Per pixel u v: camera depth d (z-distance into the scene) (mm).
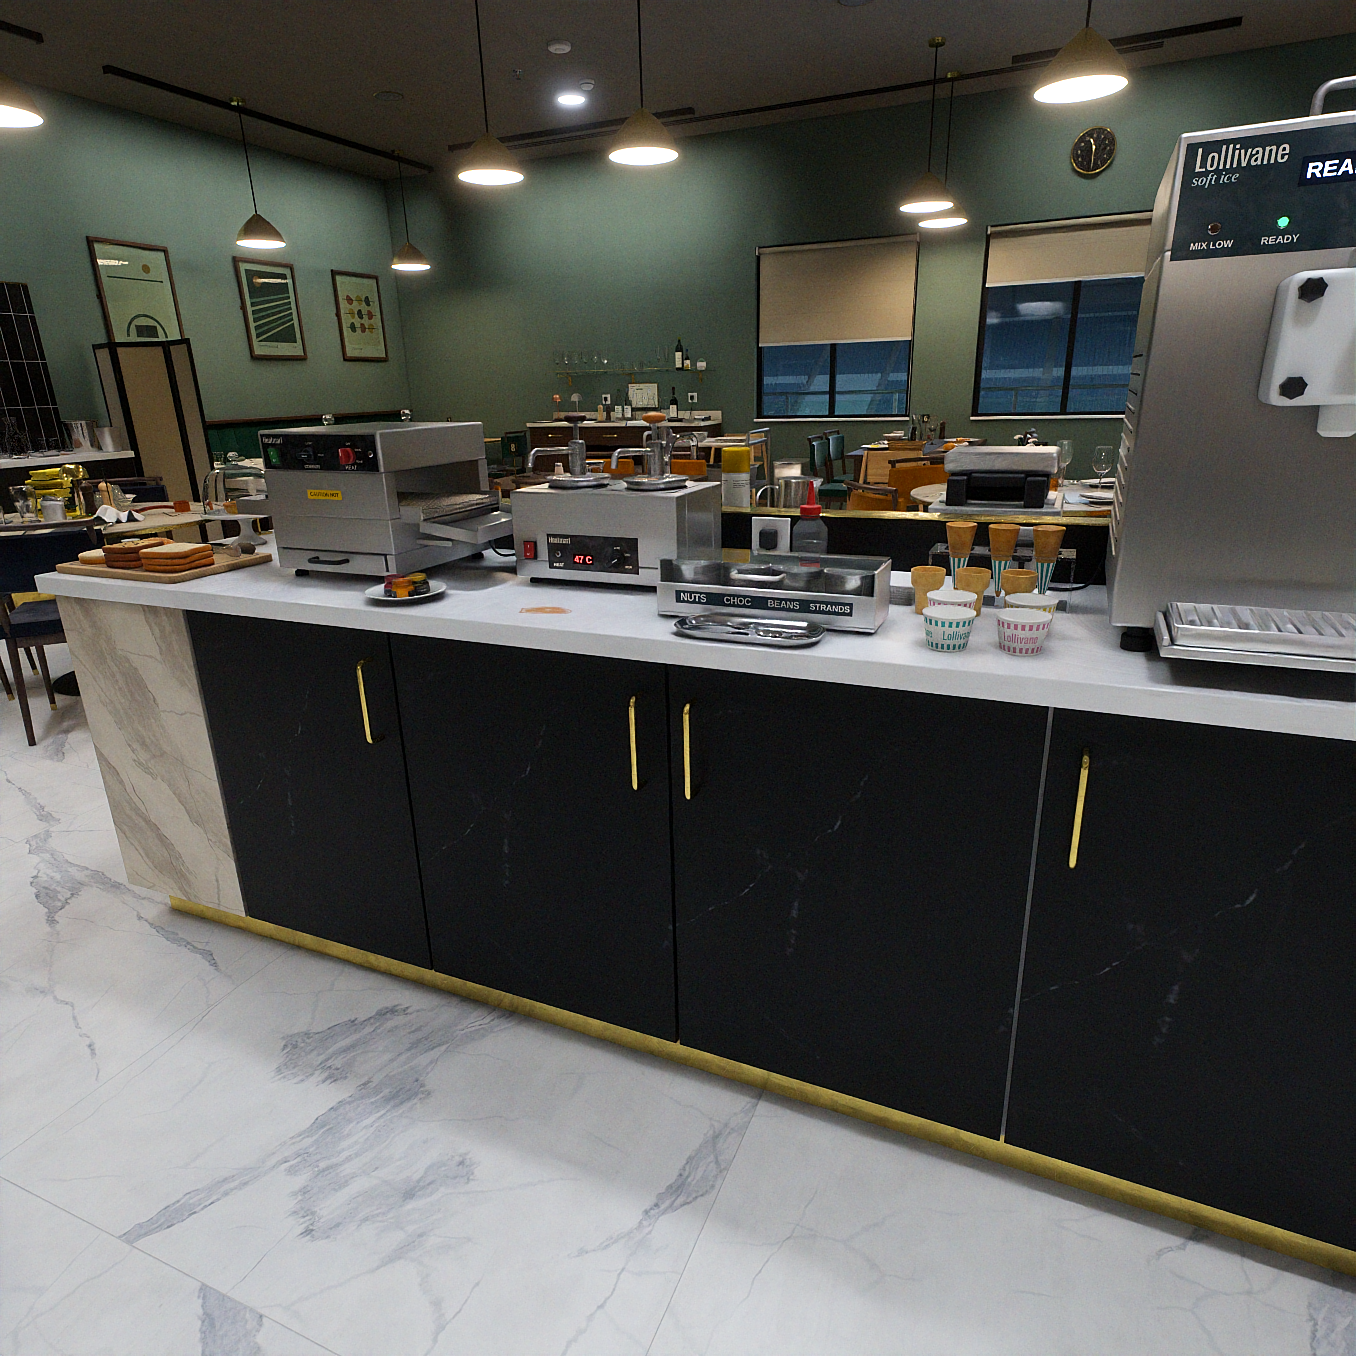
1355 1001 1142
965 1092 1423
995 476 1889
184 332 7147
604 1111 1635
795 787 1382
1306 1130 1218
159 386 6265
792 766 1373
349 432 1719
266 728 1856
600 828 1568
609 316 8374
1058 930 1276
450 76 5991
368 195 8756
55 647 4743
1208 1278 1317
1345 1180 1217
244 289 7587
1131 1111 1315
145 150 6722
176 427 6350
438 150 7851
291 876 1973
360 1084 1716
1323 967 1146
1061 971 1293
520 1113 1636
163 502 4514
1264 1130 1242
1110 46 3397
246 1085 1723
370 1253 1384
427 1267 1360
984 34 5526
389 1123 1624
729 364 8042
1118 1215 1414
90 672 2047
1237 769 1116
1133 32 5590
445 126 7133
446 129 7217
